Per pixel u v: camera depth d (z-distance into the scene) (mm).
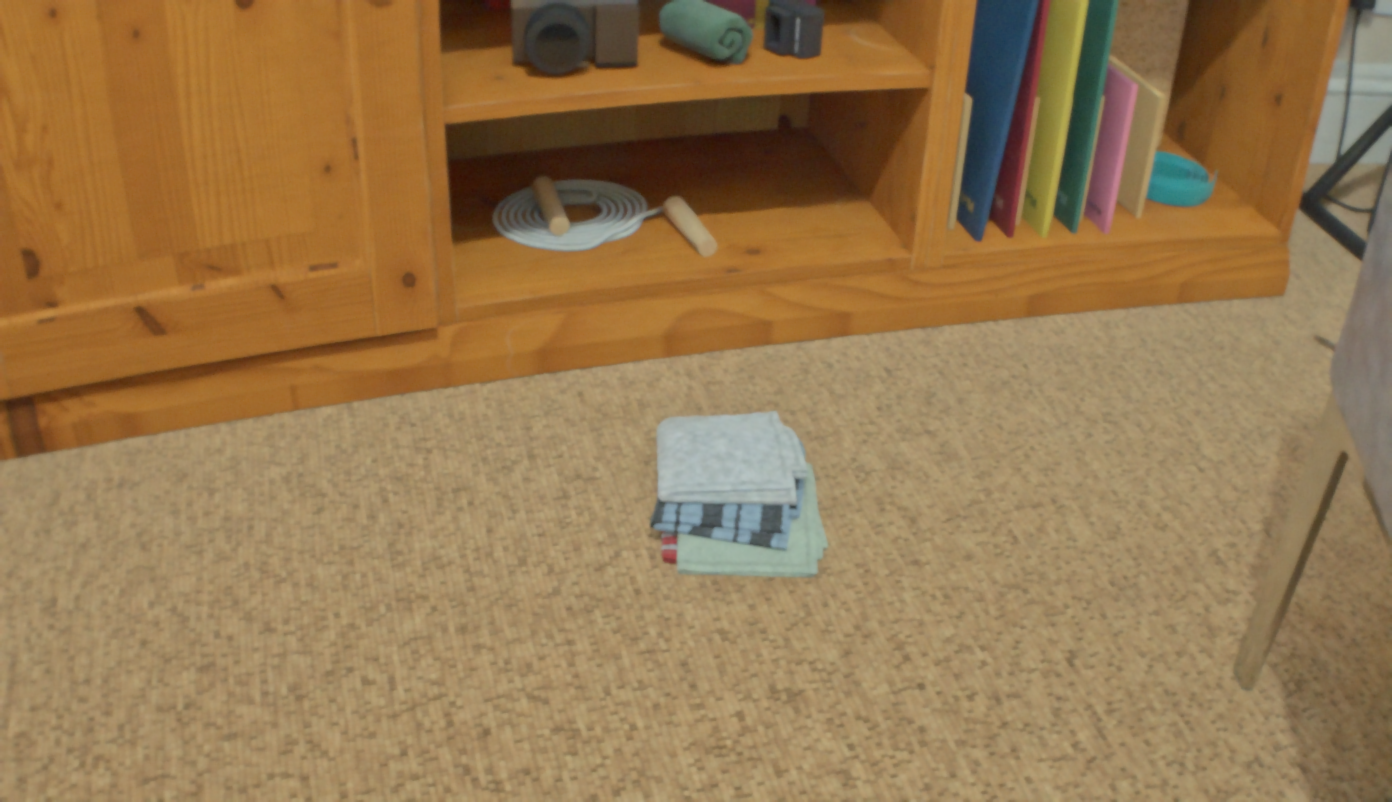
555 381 1424
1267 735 1105
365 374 1363
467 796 1012
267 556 1196
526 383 1419
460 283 1395
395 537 1226
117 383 1278
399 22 1131
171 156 1139
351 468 1297
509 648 1131
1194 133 1759
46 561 1172
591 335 1421
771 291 1460
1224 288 1641
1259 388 1507
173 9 1053
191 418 1326
